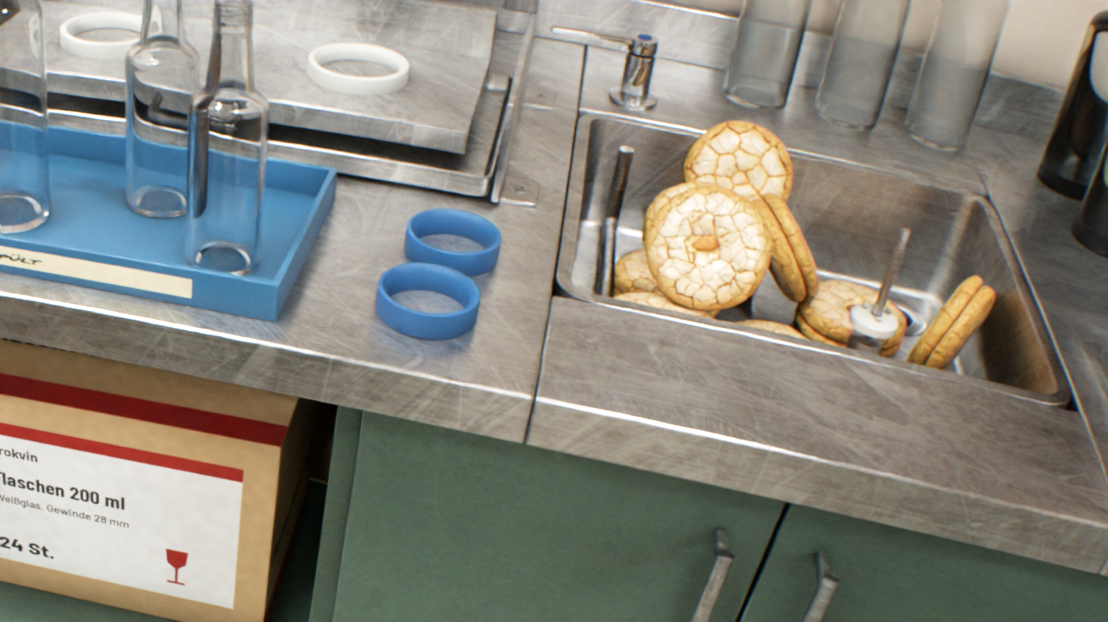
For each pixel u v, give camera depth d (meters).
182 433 1.094
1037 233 0.994
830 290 1.063
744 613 0.879
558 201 1.015
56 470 1.168
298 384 0.870
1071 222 1.013
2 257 0.925
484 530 0.920
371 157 1.022
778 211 1.020
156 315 0.887
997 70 1.146
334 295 0.904
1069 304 0.903
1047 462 0.749
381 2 1.131
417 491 0.921
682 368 0.832
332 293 0.906
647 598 0.903
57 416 1.127
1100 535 0.704
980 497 0.726
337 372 0.853
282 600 1.259
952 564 0.788
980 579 0.786
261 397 1.122
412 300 0.898
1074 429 0.776
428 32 1.133
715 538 0.839
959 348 0.953
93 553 1.220
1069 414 0.789
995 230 0.995
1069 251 0.971
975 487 0.732
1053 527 0.715
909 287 1.123
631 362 0.838
